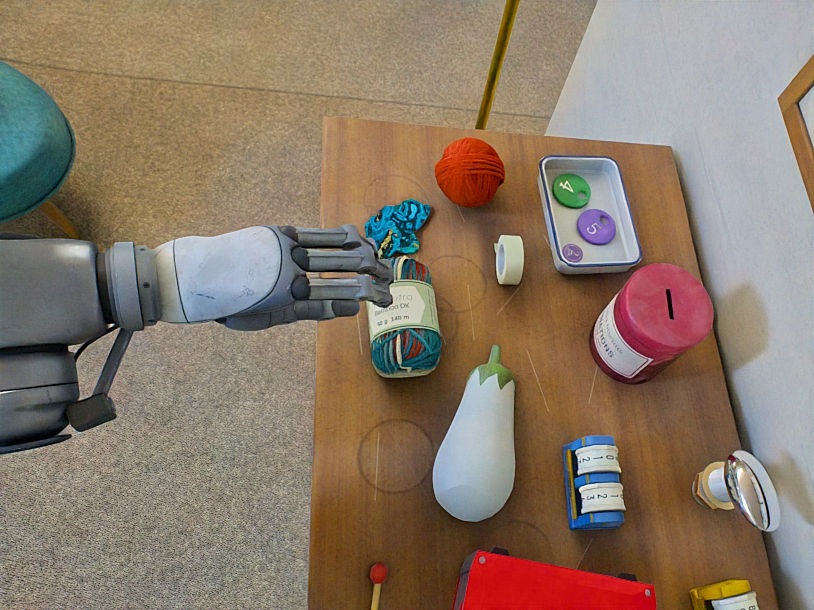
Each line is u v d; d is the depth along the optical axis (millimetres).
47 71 1571
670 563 664
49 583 1169
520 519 644
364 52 1839
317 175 1639
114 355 473
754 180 753
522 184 814
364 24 1881
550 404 701
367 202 748
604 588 566
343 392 651
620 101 1133
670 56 956
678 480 703
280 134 1661
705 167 857
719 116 826
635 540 664
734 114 794
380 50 1857
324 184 743
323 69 1779
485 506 575
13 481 1217
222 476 1304
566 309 756
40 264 434
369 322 647
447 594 600
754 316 750
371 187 757
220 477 1302
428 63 1882
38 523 1199
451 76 1884
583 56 1318
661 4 986
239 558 1253
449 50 1922
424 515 623
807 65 630
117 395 1317
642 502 682
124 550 1212
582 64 1323
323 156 759
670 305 728
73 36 1627
